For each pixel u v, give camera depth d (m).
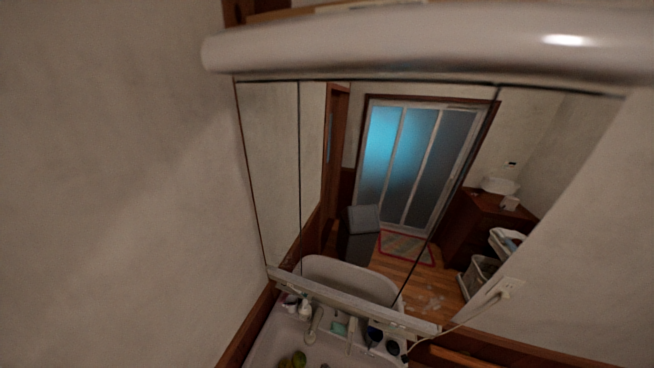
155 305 0.349
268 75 0.373
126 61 0.238
